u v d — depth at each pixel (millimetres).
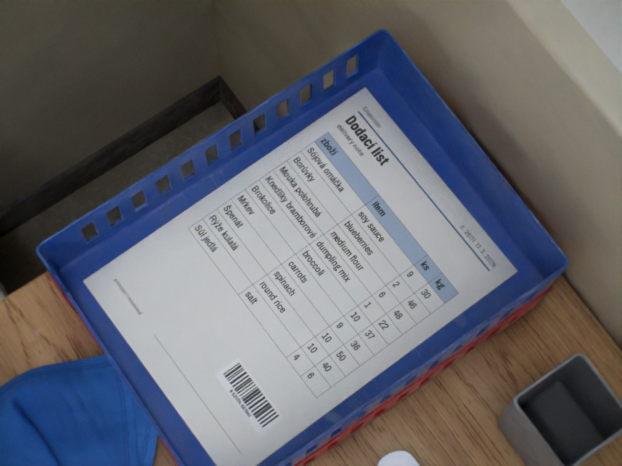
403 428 1167
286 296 1129
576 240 1150
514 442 1145
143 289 1129
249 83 1861
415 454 1160
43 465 1136
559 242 1187
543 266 1126
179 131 2040
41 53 1624
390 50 1155
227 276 1134
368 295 1131
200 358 1112
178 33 1800
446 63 1178
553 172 1109
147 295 1128
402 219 1152
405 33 1224
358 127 1178
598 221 1086
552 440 1161
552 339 1193
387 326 1122
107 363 1165
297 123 1180
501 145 1175
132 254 1139
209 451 1088
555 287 1208
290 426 1095
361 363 1112
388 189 1160
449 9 1104
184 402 1100
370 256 1141
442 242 1146
